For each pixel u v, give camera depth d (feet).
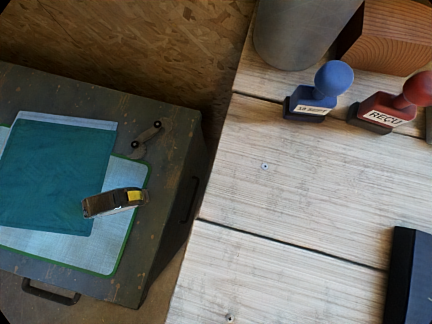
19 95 1.362
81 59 1.856
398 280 0.579
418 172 0.683
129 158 1.260
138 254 1.151
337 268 0.617
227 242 0.632
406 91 0.522
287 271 0.615
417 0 0.724
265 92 0.746
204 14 1.031
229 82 1.576
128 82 2.061
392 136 0.711
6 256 1.145
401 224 0.646
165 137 1.304
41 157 1.247
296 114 0.684
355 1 0.504
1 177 1.219
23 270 1.130
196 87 1.792
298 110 0.650
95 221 1.177
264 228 0.640
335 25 0.565
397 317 0.548
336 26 0.572
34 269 1.132
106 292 1.108
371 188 0.670
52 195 1.198
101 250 1.143
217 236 0.636
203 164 2.404
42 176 1.222
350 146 0.702
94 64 1.881
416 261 0.559
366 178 0.677
